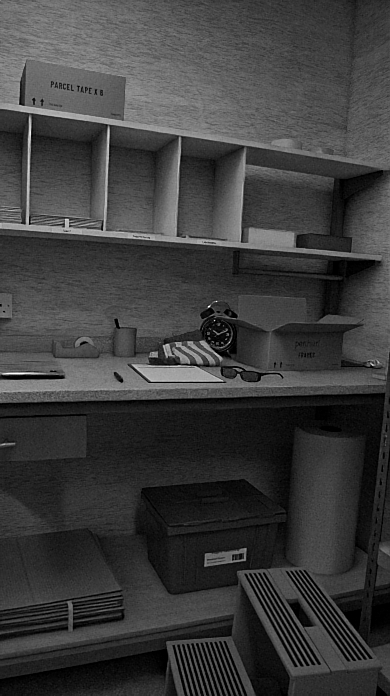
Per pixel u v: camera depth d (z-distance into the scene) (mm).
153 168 2004
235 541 1804
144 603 1707
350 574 1950
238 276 2254
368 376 1827
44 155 1862
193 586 1781
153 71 2015
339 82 2300
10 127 1755
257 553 1847
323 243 2100
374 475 2174
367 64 2210
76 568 1728
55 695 1527
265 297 2058
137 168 1983
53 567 1728
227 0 2077
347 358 2296
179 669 1382
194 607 1701
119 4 1937
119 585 1648
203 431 2293
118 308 2092
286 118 2234
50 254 1974
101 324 2077
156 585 1816
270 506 1875
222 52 2099
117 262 2066
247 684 1342
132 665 1674
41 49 1866
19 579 1643
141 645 1551
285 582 1457
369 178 2148
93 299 2053
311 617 1308
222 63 2105
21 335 1941
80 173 1913
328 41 2255
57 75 1618
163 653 1740
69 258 2000
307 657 1155
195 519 1739
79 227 1698
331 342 1917
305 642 1204
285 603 1357
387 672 1507
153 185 2012
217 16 2072
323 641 1212
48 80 1611
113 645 1523
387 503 2101
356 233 2285
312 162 2029
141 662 1691
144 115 2026
